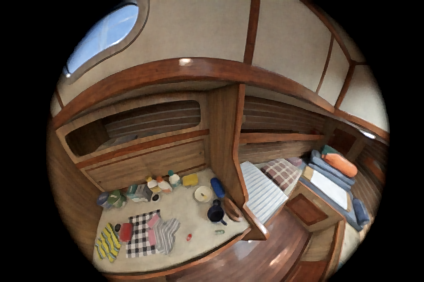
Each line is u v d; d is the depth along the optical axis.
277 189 0.478
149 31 0.072
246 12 0.073
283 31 0.097
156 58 0.125
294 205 0.778
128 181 0.374
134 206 0.324
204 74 0.168
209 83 0.225
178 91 0.326
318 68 0.154
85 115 0.124
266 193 0.446
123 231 0.165
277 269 0.295
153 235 0.228
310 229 0.514
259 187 0.486
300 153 1.075
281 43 0.126
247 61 0.172
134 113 0.463
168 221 0.304
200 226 0.309
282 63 0.171
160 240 0.217
